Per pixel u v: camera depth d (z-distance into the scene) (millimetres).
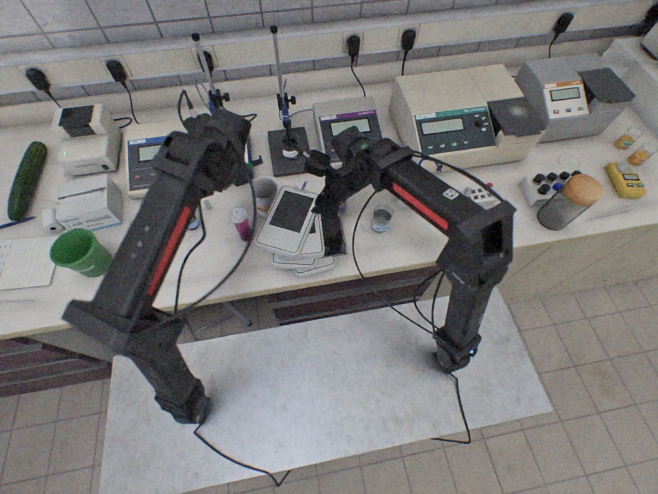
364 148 596
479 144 968
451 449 1463
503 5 1072
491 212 461
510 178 1027
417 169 547
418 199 522
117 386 763
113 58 966
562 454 1456
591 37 1249
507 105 983
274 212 828
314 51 1056
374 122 1045
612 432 1497
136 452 703
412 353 800
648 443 1477
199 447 708
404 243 918
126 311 390
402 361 792
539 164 1054
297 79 1162
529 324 1725
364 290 1087
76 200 881
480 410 743
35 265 875
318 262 861
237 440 714
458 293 561
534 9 1069
